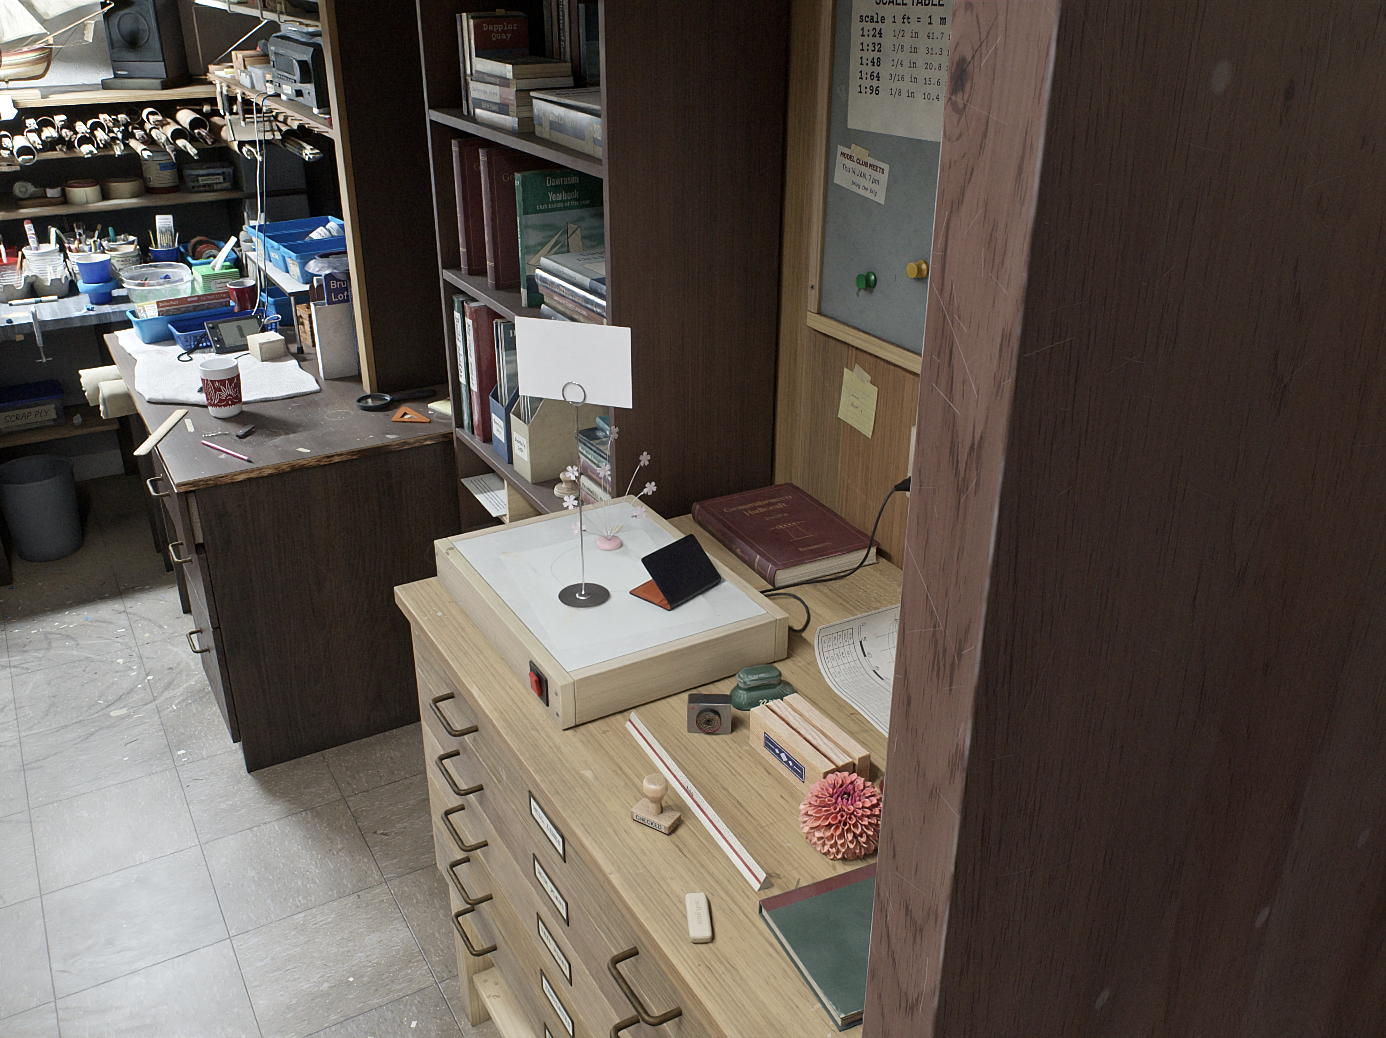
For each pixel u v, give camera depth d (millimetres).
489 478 2698
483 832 1691
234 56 3623
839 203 1794
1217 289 433
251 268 3650
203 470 2491
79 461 4243
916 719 461
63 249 3798
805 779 1350
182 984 2213
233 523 2537
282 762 2808
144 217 4070
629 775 1391
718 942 1159
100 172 3955
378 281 2800
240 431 2667
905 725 467
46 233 3942
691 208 1844
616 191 1771
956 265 389
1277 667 582
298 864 2501
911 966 503
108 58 3847
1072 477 420
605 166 1756
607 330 1451
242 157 3784
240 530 2550
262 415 2779
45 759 2820
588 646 1513
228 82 3577
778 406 2080
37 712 2991
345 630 2763
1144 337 417
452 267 2504
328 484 2611
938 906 479
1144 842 562
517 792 1505
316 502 2612
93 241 3578
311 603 2695
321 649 2750
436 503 2759
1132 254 396
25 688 3087
